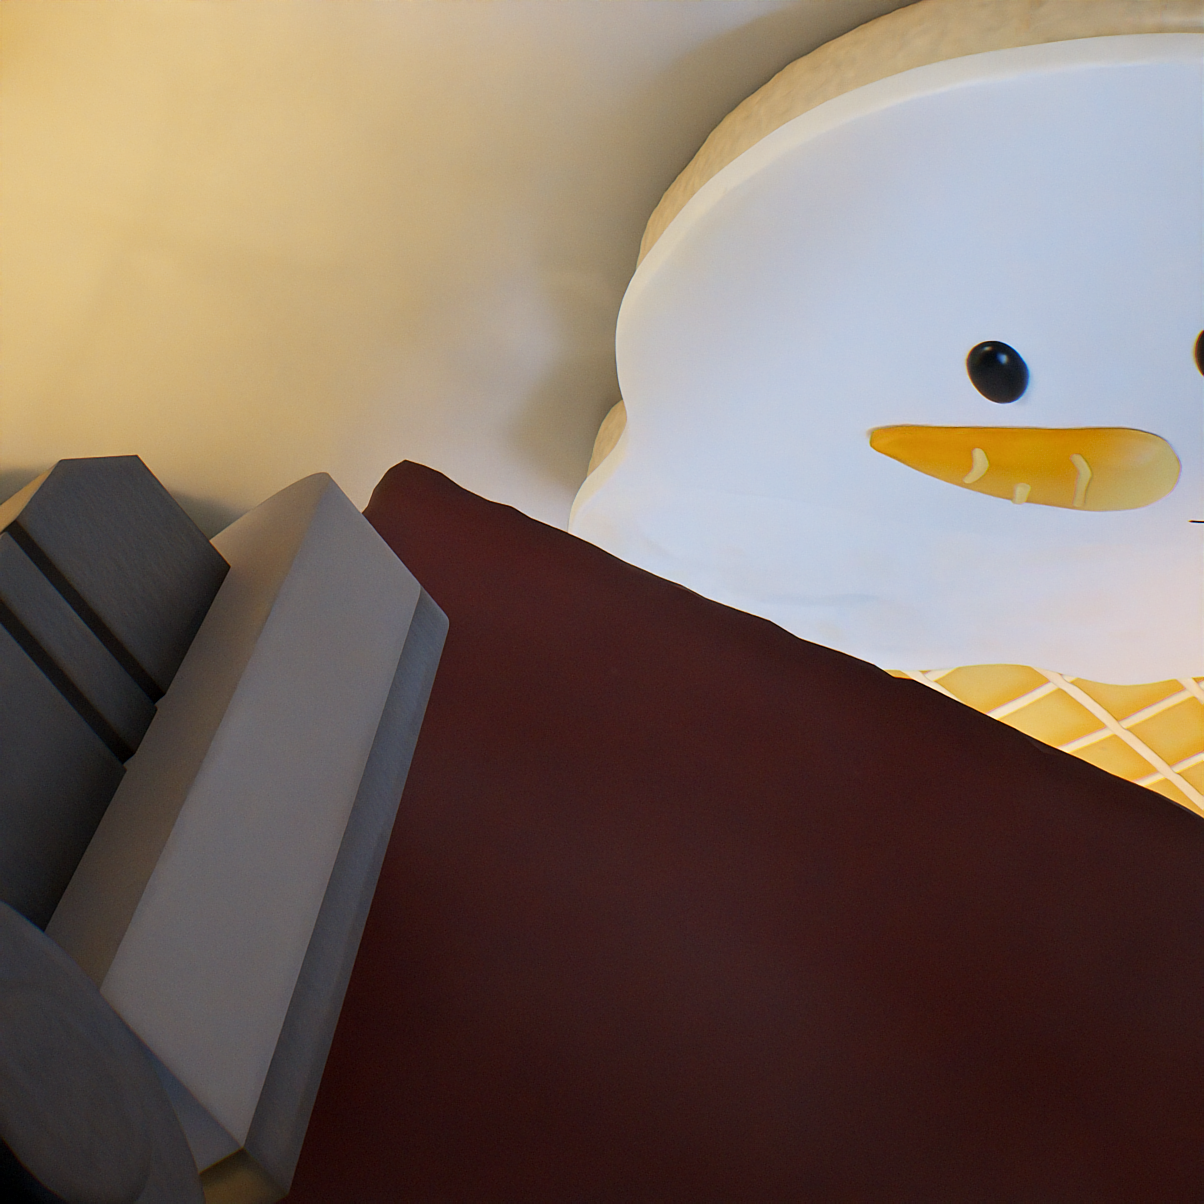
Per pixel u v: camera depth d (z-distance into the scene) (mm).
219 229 176
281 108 165
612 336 176
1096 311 148
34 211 179
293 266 178
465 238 171
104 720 70
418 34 157
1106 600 169
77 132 171
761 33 150
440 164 166
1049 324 150
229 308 183
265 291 181
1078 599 169
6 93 170
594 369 179
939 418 159
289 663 73
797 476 167
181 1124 54
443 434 189
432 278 175
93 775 67
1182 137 135
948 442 159
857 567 173
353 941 65
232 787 65
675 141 159
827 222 147
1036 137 138
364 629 79
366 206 171
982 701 186
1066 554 167
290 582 77
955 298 150
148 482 83
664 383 163
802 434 163
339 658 76
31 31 164
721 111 156
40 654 70
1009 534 167
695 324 157
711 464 168
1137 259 144
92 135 171
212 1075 55
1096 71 134
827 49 148
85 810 66
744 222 149
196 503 205
